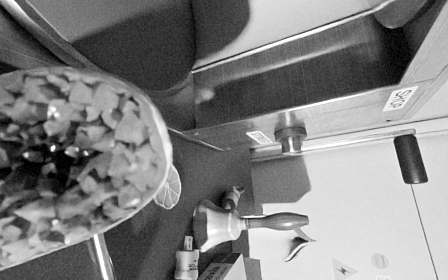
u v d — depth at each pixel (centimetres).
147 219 27.8
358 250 67.0
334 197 71.9
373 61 29.3
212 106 38.1
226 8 39.2
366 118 33.7
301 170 77.4
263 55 35.9
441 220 60.9
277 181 80.0
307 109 28.8
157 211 29.6
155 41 29.7
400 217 64.4
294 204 76.4
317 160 75.9
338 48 31.4
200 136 36.7
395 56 28.4
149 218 28.1
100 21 22.3
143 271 26.0
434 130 62.6
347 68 30.5
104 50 22.1
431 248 60.8
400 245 63.3
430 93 26.7
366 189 68.8
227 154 52.8
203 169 41.9
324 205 72.7
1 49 16.4
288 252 43.1
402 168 30.0
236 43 36.5
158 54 29.8
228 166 52.2
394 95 26.4
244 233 47.9
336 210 71.0
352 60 30.4
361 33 30.5
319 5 32.4
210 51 38.5
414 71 21.6
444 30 16.4
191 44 38.6
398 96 26.8
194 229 35.6
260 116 30.2
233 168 54.6
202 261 36.8
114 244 23.3
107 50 22.4
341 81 30.5
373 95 26.1
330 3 31.7
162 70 30.0
